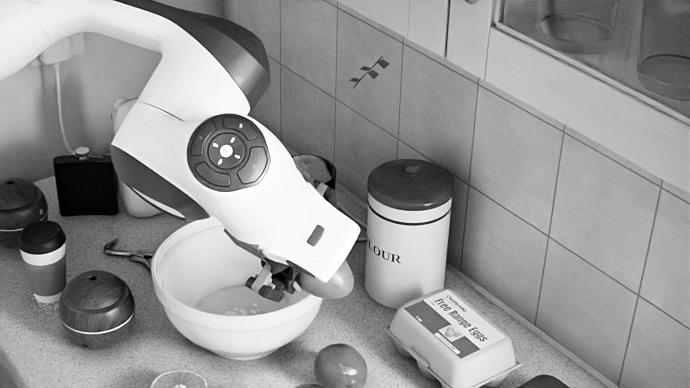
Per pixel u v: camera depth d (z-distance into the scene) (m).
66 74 1.776
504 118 1.387
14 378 1.396
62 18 1.011
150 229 1.651
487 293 1.526
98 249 1.603
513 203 1.423
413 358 1.414
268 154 0.922
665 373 1.283
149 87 0.996
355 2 1.051
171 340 1.433
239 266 1.502
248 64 0.995
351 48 1.616
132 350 1.413
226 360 1.402
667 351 1.270
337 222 1.039
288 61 1.773
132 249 1.606
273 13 1.765
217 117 0.927
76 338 1.382
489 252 1.496
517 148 1.384
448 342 1.334
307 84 1.747
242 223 0.961
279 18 1.755
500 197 1.441
